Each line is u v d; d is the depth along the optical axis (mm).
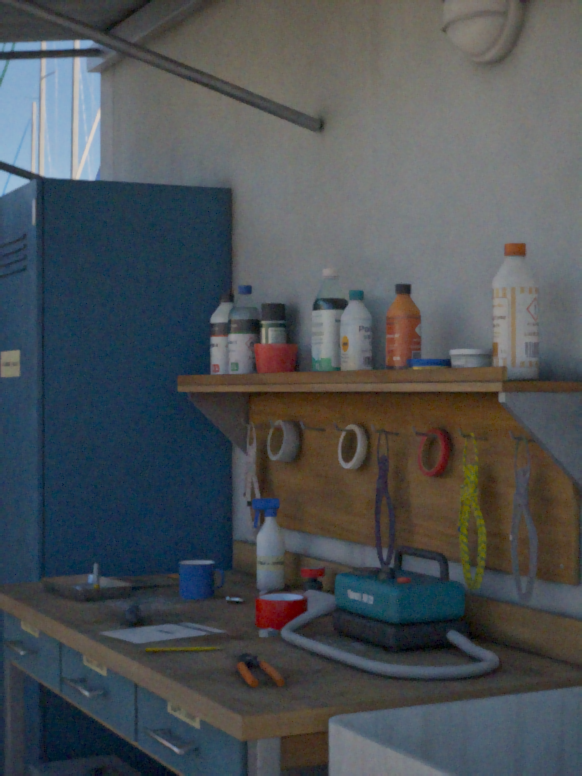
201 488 3879
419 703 2262
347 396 3276
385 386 2747
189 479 3864
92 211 3746
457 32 2725
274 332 3521
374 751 1966
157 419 3824
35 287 3688
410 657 2588
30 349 3733
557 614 2568
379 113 3173
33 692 3722
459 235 2878
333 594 3288
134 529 3795
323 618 3036
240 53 3865
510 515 2687
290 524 3549
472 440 2805
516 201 2698
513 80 2704
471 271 2839
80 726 3729
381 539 3134
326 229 3408
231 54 3921
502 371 2392
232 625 2948
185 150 4232
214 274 3897
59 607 3195
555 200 2587
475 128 2824
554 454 2462
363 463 3207
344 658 2511
